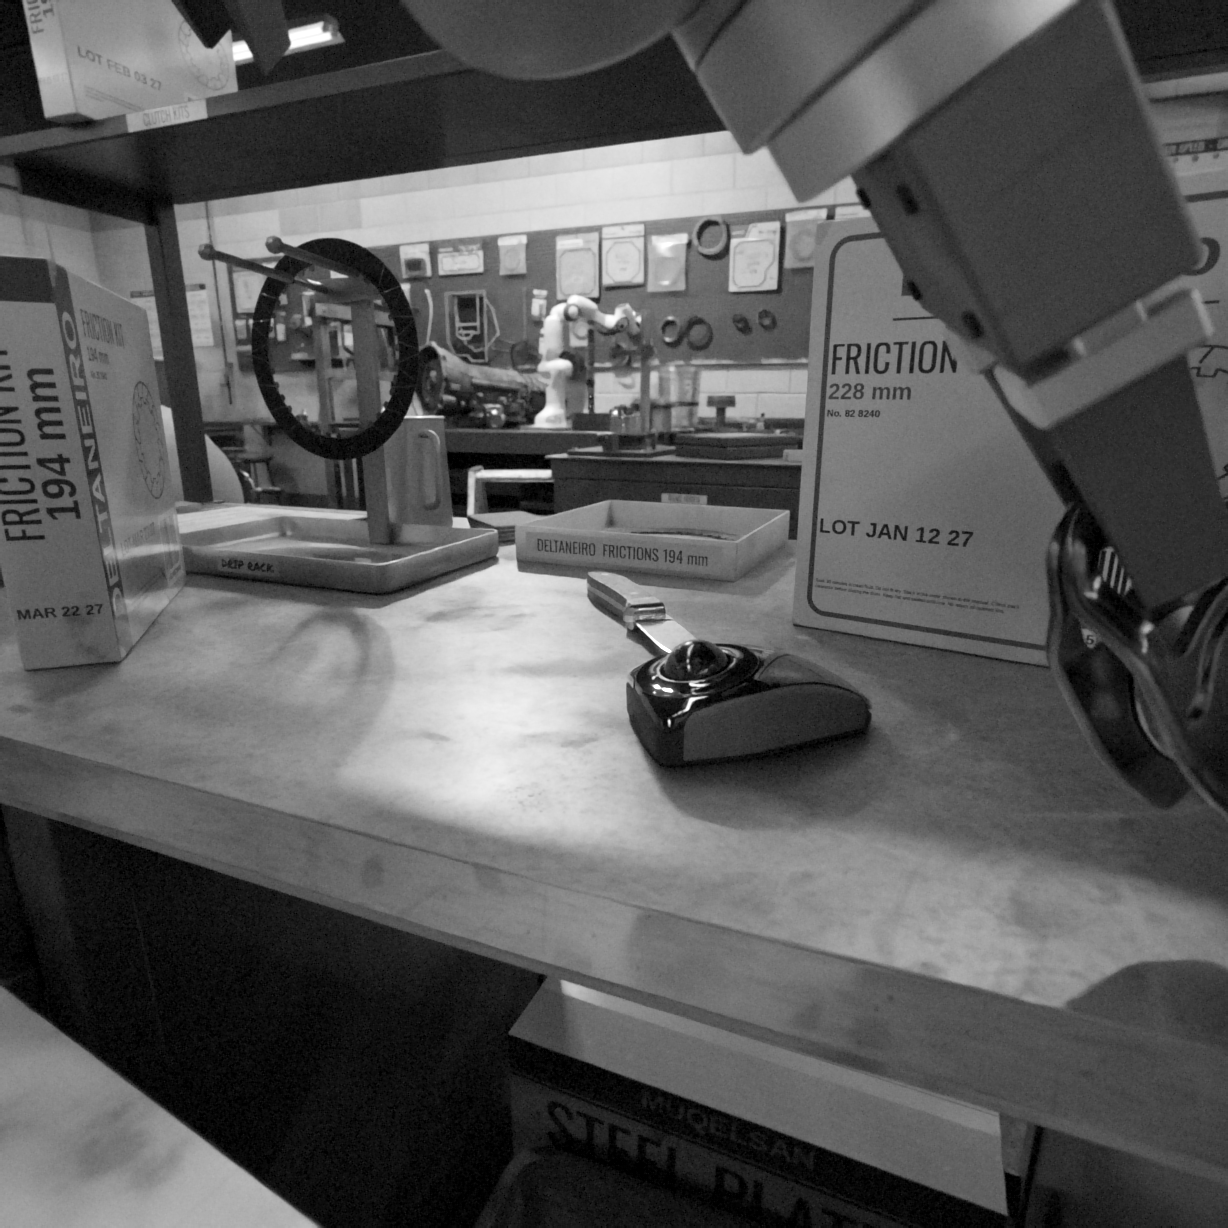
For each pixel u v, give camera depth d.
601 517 0.873
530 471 3.376
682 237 4.681
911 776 0.299
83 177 0.894
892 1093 0.751
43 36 0.742
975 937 0.207
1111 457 0.163
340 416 6.080
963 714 0.359
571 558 0.688
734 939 0.213
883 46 0.133
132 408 0.500
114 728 0.340
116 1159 0.248
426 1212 0.817
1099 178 0.126
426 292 5.407
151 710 0.360
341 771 0.302
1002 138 0.126
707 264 4.699
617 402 5.176
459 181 5.208
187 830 0.297
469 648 0.456
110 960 0.439
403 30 5.091
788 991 0.210
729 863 0.242
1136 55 0.577
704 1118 0.743
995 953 0.201
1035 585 0.417
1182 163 3.746
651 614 0.490
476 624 0.506
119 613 0.432
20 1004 0.312
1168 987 0.189
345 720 0.351
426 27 0.135
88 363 0.417
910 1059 0.201
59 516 0.399
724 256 4.649
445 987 0.807
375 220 5.527
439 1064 0.811
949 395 0.421
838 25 0.130
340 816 0.268
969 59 0.130
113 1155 0.249
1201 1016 0.180
